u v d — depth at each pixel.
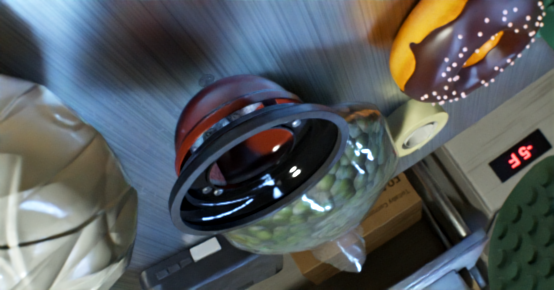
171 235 0.396
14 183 0.146
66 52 0.204
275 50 0.275
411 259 2.379
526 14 0.288
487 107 0.533
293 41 0.277
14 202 0.146
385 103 0.397
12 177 0.145
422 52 0.291
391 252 2.413
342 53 0.310
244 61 0.270
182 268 0.424
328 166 0.263
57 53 0.202
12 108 0.152
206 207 0.258
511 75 0.493
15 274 0.153
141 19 0.212
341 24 0.286
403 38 0.300
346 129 0.240
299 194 0.273
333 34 0.290
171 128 0.285
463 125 0.539
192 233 0.248
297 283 2.480
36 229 0.152
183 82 0.259
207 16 0.230
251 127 0.202
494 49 0.329
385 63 0.346
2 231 0.144
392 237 2.202
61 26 0.193
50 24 0.189
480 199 1.742
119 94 0.242
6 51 0.187
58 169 0.159
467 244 1.669
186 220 0.246
